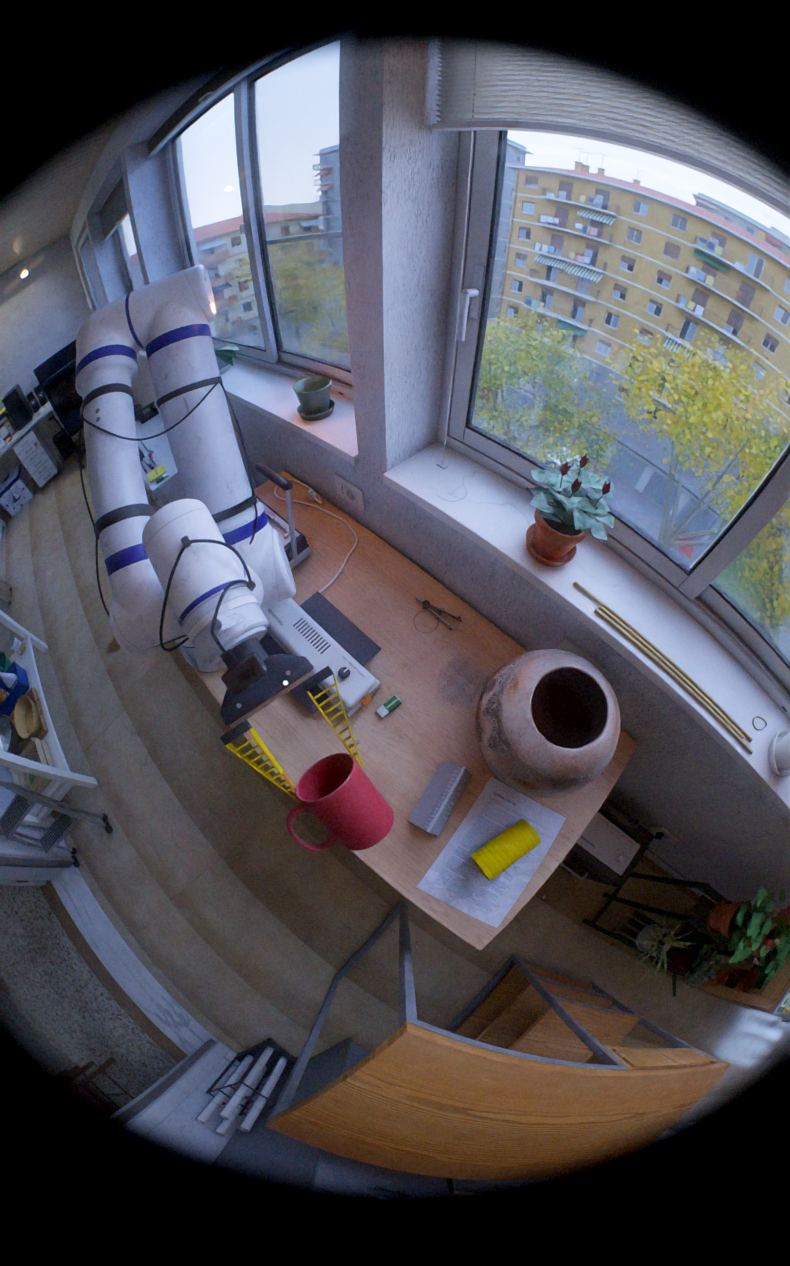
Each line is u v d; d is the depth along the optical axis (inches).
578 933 41.91
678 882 31.85
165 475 45.71
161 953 36.26
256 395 41.06
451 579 37.94
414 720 32.30
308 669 16.42
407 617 37.14
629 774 36.57
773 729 20.70
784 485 13.42
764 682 22.17
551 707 31.96
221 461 22.82
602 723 27.76
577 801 28.52
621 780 38.91
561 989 30.30
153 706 59.96
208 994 33.44
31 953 23.82
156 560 14.55
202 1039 26.55
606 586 27.16
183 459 21.65
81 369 13.72
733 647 23.67
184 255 33.39
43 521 86.70
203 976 35.47
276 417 38.49
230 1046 27.00
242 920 42.76
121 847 45.81
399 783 29.62
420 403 29.32
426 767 30.31
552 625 30.78
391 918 44.13
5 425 68.62
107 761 53.62
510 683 25.25
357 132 6.96
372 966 40.30
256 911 43.93
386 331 20.78
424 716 32.48
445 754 30.87
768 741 20.24
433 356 25.92
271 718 31.97
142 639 18.61
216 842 49.24
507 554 28.31
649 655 24.08
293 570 39.67
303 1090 17.97
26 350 61.73
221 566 15.26
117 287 51.94
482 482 32.24
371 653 34.00
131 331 14.92
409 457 33.89
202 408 20.20
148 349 16.61
